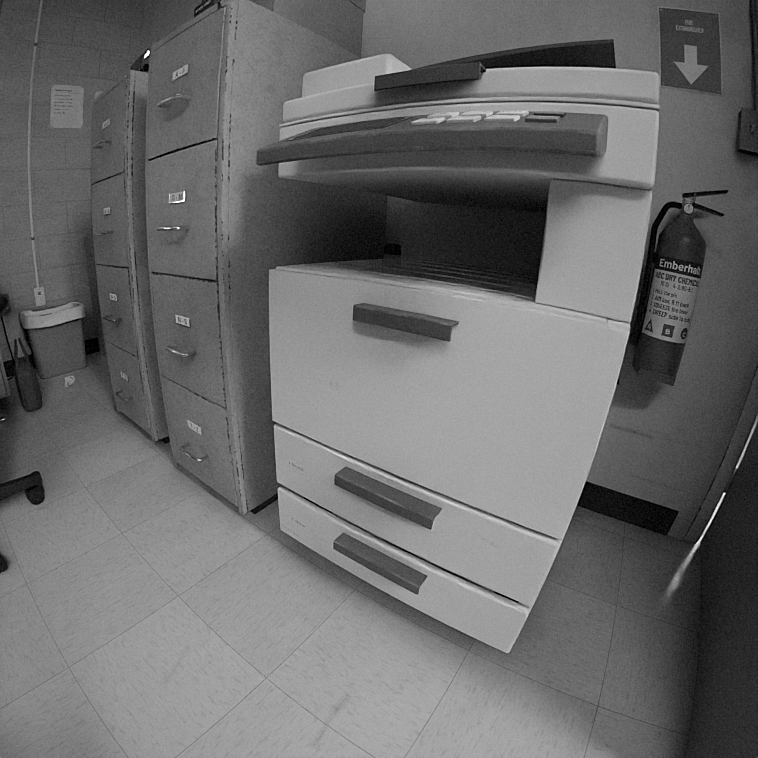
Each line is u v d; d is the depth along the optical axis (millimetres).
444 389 566
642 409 1005
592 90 356
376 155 541
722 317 809
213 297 859
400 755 520
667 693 557
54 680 537
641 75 316
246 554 965
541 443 499
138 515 1047
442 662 704
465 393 548
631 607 792
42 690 508
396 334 588
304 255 1014
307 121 591
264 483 1109
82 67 1691
